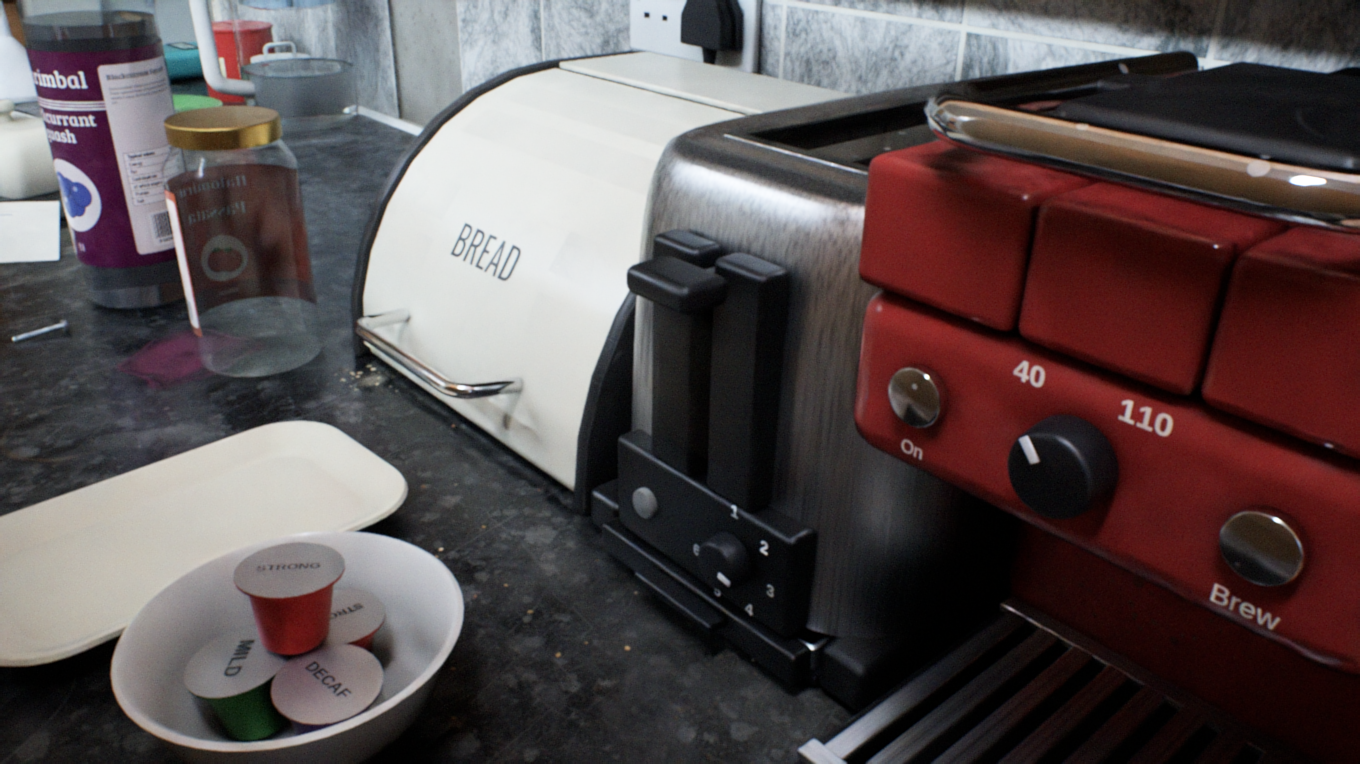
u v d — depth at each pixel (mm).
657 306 404
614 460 519
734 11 781
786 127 446
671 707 405
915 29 688
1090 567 367
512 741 388
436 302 603
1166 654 354
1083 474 223
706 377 405
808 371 372
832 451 376
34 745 381
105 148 689
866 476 375
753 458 388
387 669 405
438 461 565
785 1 764
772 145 416
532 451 549
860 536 386
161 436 584
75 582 456
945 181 243
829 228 356
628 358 501
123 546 480
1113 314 221
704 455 421
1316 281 190
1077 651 367
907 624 407
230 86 1162
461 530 508
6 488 534
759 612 410
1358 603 200
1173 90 253
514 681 416
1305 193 176
